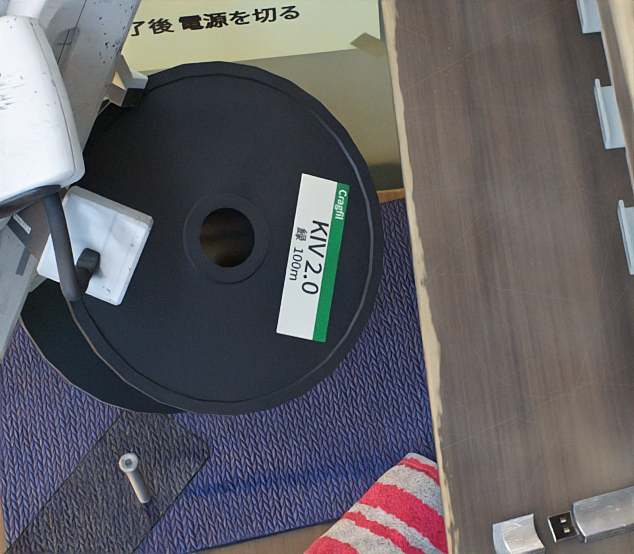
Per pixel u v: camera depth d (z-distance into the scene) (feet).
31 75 1.978
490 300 2.339
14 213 2.065
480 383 2.278
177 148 2.597
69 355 2.790
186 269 2.591
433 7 2.598
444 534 3.341
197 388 2.587
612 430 2.228
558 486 2.196
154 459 3.577
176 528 3.498
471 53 2.549
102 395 2.810
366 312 2.717
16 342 3.748
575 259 2.359
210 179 2.618
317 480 3.524
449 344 2.311
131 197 2.560
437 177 2.445
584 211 2.396
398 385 3.615
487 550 2.161
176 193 2.592
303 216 2.681
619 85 1.200
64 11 2.195
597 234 2.375
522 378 2.276
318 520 3.480
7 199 1.993
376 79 3.750
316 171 2.698
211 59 3.628
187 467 3.561
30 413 3.659
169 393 2.562
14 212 2.061
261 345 2.637
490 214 2.407
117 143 2.556
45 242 2.184
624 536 2.155
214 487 3.536
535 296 2.336
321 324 2.683
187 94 2.610
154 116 2.584
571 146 2.451
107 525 3.513
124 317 2.543
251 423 3.601
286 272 2.662
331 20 3.542
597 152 2.442
